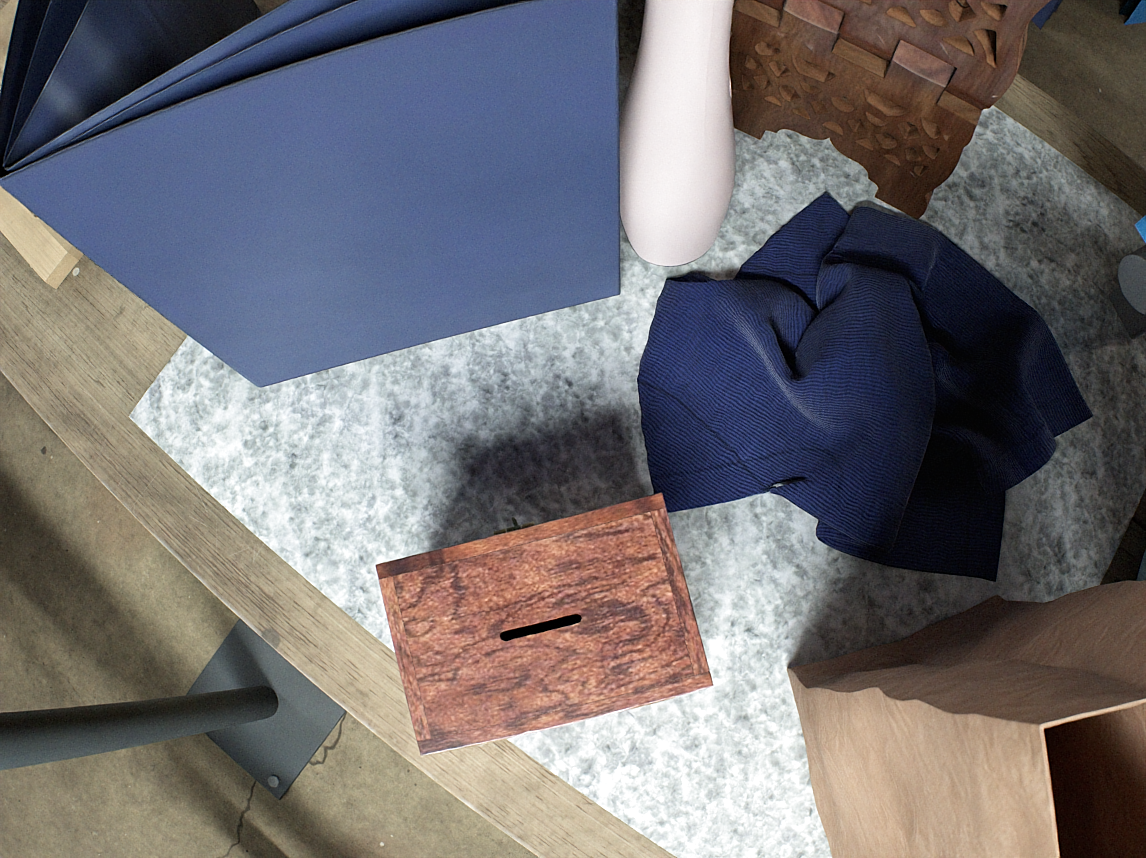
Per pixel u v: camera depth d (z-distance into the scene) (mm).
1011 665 292
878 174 566
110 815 1283
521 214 446
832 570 535
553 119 369
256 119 312
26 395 597
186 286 420
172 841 1270
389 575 437
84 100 330
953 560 528
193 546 562
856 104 511
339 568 551
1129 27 1566
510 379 576
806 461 548
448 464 564
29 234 612
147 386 592
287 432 575
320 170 359
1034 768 181
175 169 325
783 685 519
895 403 509
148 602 1374
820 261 580
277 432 576
